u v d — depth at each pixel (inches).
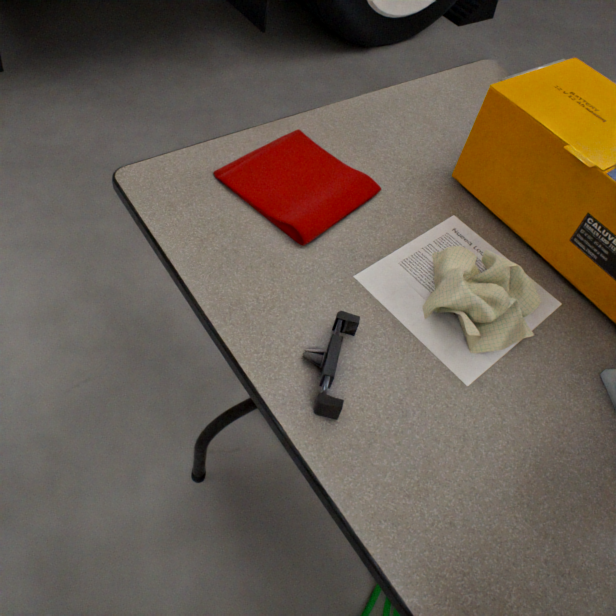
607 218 27.66
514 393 26.00
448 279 27.80
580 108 30.51
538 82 31.73
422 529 21.54
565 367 27.26
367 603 44.75
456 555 21.01
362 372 25.86
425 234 32.07
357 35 96.15
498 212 33.11
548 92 31.16
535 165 30.12
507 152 31.33
